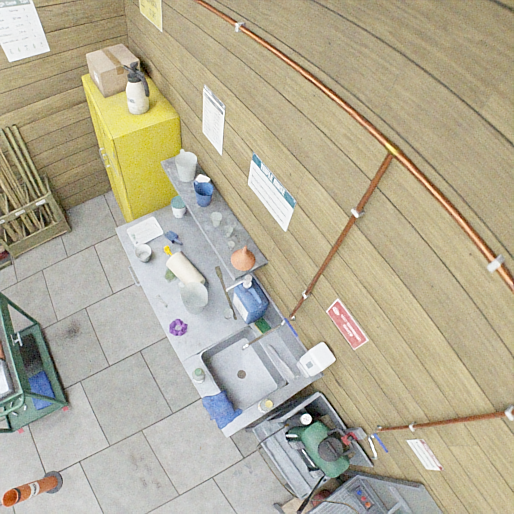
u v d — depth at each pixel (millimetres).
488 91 470
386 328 1051
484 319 681
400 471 1356
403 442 1230
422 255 793
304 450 1660
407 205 771
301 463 1926
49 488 1836
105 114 1818
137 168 2012
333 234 1100
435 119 596
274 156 1203
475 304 694
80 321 2659
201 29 1219
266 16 865
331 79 791
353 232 1004
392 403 1195
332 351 1475
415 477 1248
